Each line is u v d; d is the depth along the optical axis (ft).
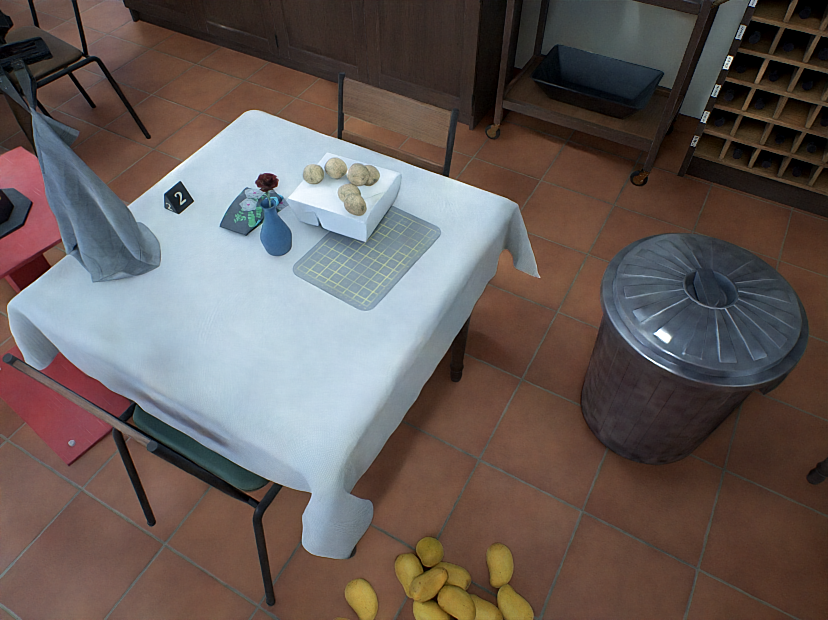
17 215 5.159
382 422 3.952
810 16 7.043
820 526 5.738
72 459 6.138
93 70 10.716
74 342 4.080
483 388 6.682
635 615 5.270
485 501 5.898
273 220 4.310
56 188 4.061
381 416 3.883
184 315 4.184
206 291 4.317
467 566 5.526
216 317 4.172
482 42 8.548
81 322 4.124
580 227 8.237
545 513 5.823
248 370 3.905
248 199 4.765
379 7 8.812
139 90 10.321
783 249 7.970
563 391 6.655
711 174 8.726
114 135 9.544
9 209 5.157
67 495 5.949
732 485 5.989
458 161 9.117
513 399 6.595
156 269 4.448
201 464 4.515
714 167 8.632
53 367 6.821
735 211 8.422
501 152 9.248
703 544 5.639
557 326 7.204
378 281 4.358
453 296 4.303
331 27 9.458
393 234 4.652
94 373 4.373
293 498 5.923
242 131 5.473
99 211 4.240
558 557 5.572
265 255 4.532
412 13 8.591
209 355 3.978
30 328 4.483
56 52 8.084
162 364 3.912
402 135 9.519
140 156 9.216
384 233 4.659
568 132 9.553
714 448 6.233
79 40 11.360
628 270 5.196
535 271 5.388
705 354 4.661
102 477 6.062
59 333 4.123
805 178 8.194
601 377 5.695
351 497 3.688
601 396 5.835
